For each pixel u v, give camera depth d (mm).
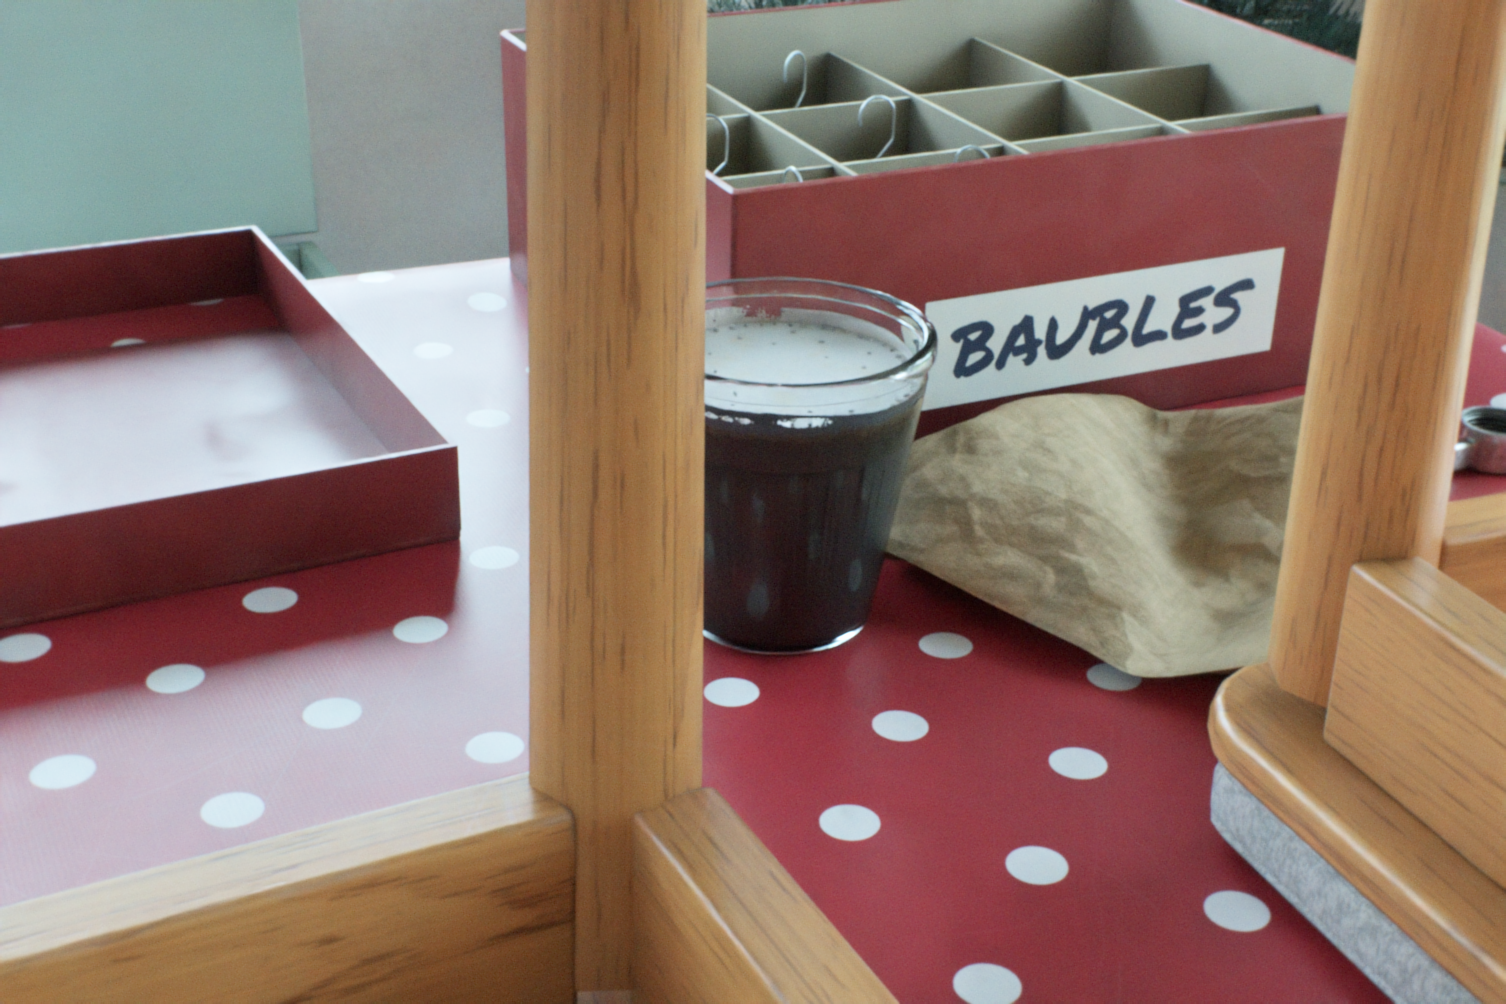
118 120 1881
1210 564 668
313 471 646
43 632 621
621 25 327
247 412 758
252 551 648
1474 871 460
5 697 589
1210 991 487
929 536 645
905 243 707
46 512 683
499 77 2082
